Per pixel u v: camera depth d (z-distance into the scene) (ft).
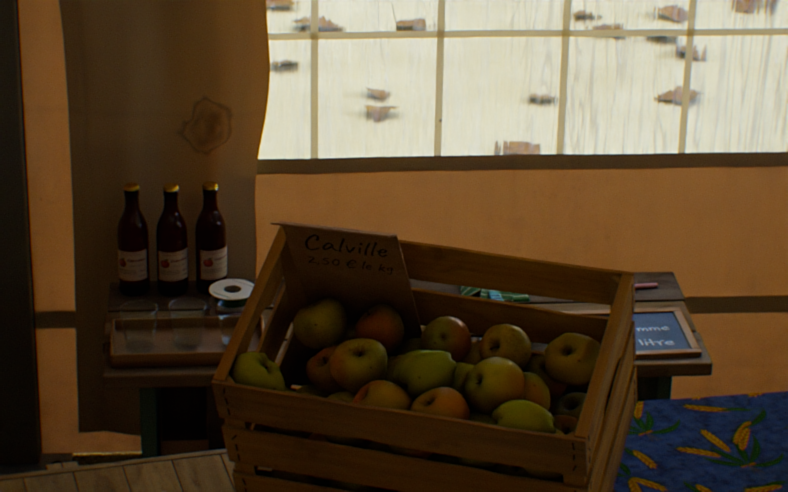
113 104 14.798
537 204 15.456
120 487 10.770
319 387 10.381
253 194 15.156
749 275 15.795
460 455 9.889
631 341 10.433
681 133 15.303
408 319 10.686
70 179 15.084
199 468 10.939
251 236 15.268
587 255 15.638
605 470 10.266
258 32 14.681
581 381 10.252
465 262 10.468
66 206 15.161
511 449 9.762
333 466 10.198
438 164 15.266
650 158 15.354
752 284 15.826
